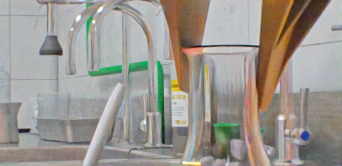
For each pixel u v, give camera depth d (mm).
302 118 1348
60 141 2392
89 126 2327
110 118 1330
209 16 1932
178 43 437
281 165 1384
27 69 3387
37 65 3400
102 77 2793
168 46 1329
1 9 3350
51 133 2434
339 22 1405
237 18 1789
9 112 2328
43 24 3408
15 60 3371
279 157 1395
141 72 2405
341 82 1403
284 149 1390
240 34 1777
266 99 439
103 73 2611
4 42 3356
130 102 2245
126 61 2238
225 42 1851
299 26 445
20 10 3376
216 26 1896
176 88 1702
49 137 2461
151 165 1581
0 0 3349
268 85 433
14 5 3368
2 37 3353
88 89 2967
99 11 1787
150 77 2038
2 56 3353
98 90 2842
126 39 2238
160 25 2248
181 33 435
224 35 1855
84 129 2322
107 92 2739
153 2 1829
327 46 1444
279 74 445
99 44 2822
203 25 463
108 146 2109
